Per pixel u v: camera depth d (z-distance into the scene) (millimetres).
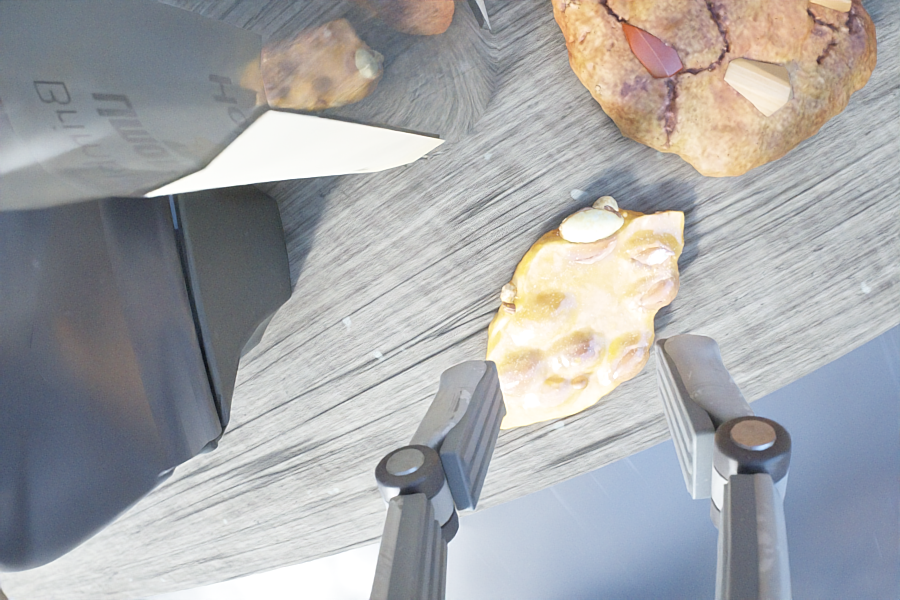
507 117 131
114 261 89
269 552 221
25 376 66
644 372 146
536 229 140
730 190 122
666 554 210
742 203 123
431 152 118
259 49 111
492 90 121
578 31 105
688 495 197
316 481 195
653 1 92
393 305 159
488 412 102
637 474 200
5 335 63
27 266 69
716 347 89
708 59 94
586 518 213
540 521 220
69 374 76
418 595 56
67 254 77
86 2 60
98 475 85
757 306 131
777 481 58
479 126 134
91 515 85
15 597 407
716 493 65
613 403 152
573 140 129
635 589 222
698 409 73
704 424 69
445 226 146
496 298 150
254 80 110
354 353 169
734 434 63
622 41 101
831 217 116
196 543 236
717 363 84
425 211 146
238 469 205
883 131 103
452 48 73
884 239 113
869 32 83
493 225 143
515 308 142
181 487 222
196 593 324
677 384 82
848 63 87
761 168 118
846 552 186
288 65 140
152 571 263
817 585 196
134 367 94
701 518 199
